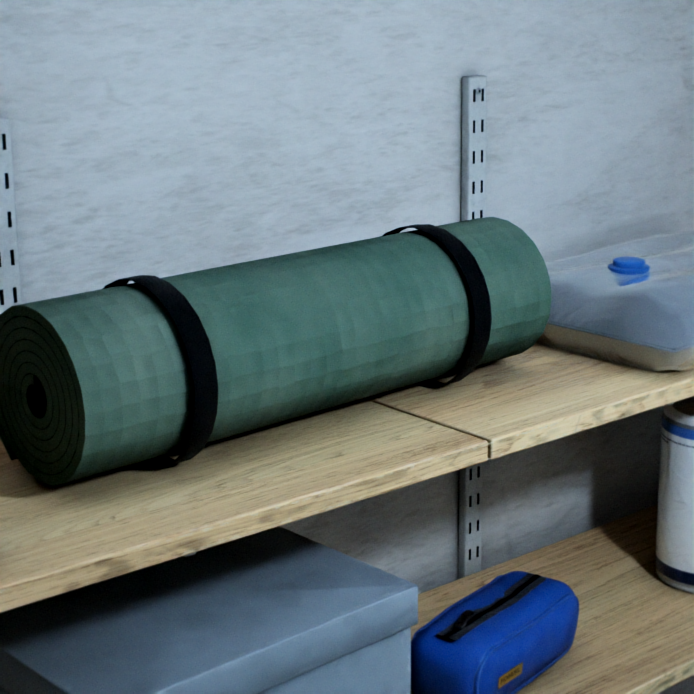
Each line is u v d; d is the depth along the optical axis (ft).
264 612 3.742
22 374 3.458
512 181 5.114
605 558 5.421
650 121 5.531
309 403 3.806
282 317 3.667
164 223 4.224
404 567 5.142
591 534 5.647
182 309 3.489
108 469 3.469
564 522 5.666
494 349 4.260
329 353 3.753
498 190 5.078
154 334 3.429
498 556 5.454
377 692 3.880
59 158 3.967
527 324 4.292
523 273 4.256
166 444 3.513
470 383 4.318
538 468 5.503
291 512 3.418
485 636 4.283
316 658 3.675
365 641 3.789
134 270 4.190
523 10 4.986
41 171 3.939
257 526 3.360
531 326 4.314
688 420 4.964
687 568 5.080
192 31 4.159
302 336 3.691
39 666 3.467
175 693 3.375
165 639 3.599
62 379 3.319
